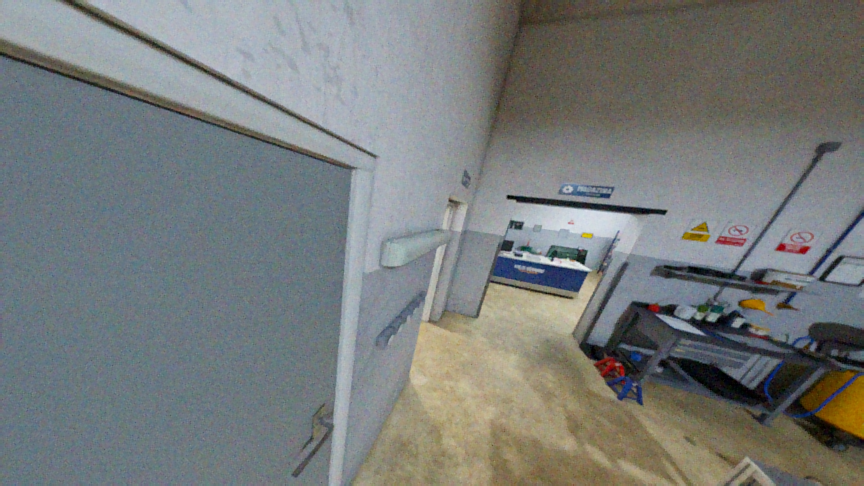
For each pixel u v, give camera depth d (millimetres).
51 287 158
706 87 1614
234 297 282
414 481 1018
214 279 255
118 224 178
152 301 210
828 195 1562
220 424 314
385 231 588
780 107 1529
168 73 172
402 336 1096
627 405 1627
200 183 219
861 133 1449
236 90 214
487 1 862
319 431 593
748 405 1625
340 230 444
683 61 1618
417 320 1341
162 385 236
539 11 1733
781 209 1637
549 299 3700
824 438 1551
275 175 288
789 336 1823
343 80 320
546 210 6925
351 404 715
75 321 172
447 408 1416
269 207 292
